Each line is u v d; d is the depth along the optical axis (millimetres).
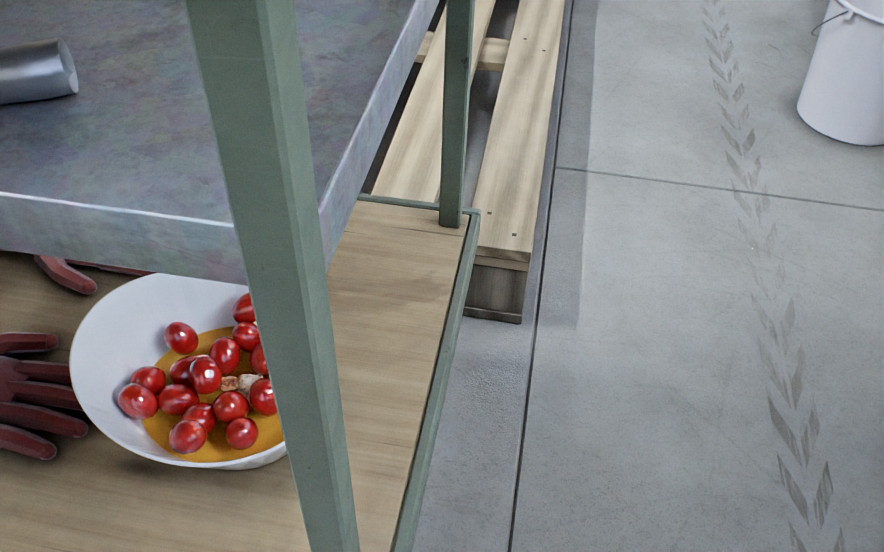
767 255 1227
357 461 626
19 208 299
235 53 200
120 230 298
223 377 607
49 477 606
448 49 681
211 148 373
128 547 567
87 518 582
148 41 450
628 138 1457
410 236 828
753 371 1053
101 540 570
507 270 1030
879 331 1113
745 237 1258
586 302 1140
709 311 1133
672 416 995
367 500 601
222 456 575
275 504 596
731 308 1139
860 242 1258
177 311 648
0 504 588
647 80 1619
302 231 251
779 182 1371
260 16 192
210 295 657
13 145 371
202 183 353
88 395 552
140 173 357
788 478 932
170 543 570
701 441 968
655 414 996
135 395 568
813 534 878
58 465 614
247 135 220
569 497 907
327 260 312
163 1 490
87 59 434
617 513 893
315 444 344
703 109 1542
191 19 195
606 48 1717
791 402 1016
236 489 604
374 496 603
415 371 695
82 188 348
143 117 391
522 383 1028
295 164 233
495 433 969
